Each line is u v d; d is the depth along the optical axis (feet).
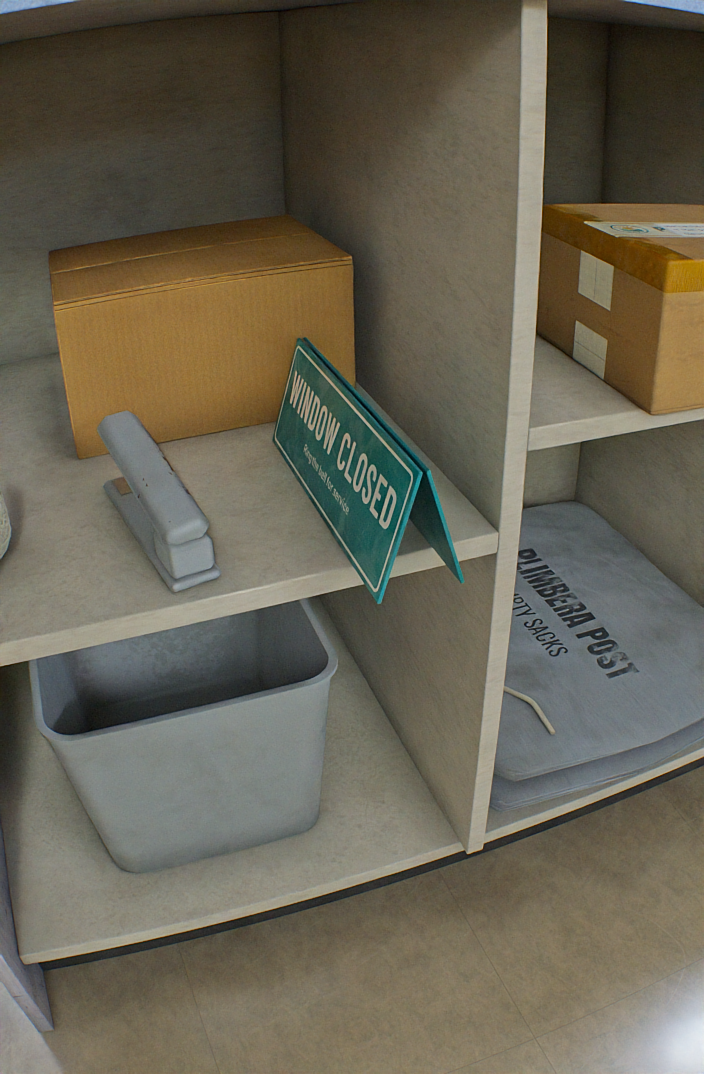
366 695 3.468
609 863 3.106
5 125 2.677
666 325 1.916
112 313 2.260
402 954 2.808
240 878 2.719
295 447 2.342
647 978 2.657
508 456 1.997
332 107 2.525
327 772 3.125
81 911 2.568
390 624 3.072
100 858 2.761
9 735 3.238
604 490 4.284
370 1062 2.443
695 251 1.923
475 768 2.571
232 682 3.508
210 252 2.520
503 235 1.764
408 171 2.125
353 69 2.297
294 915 2.951
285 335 2.485
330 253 2.462
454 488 2.280
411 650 2.913
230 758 2.507
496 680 2.379
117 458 2.067
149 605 1.876
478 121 1.732
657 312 1.917
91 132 2.818
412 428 2.495
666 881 3.010
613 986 2.644
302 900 2.709
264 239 2.645
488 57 1.617
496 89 1.627
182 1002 2.620
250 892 2.671
